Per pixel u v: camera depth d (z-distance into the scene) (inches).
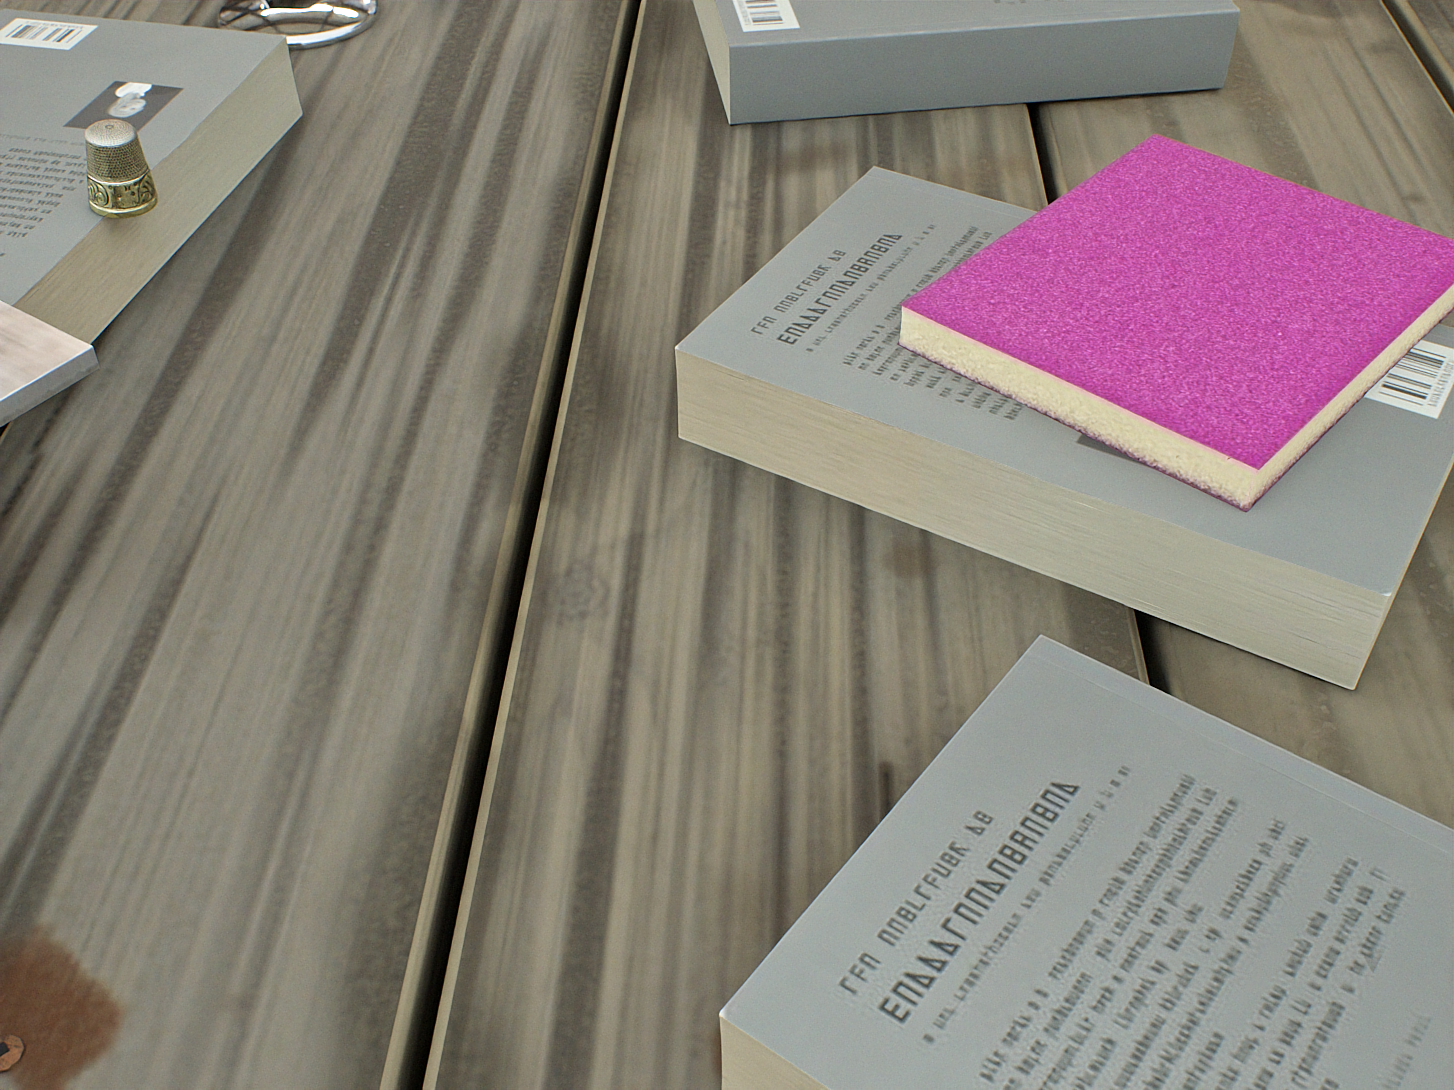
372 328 18.10
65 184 18.30
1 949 11.97
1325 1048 9.93
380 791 13.07
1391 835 11.15
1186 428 13.89
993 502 14.71
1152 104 22.06
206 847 12.67
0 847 12.68
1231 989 10.25
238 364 17.62
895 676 13.94
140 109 19.68
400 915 12.16
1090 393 14.32
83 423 16.83
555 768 13.20
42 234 17.49
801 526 15.44
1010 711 12.06
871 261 16.87
